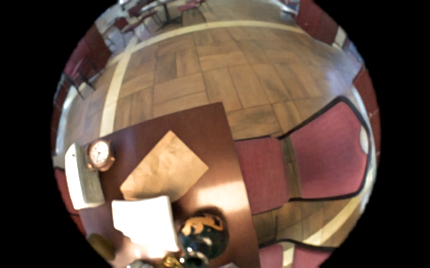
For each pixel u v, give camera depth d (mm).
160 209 242
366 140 1004
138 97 1388
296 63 1464
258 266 241
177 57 1570
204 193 338
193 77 1416
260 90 1314
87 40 790
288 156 1081
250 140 683
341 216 751
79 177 229
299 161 543
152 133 402
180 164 365
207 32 1773
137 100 1374
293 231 840
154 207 245
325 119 381
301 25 1842
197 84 1377
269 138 676
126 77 1551
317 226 803
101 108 1413
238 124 1203
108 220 301
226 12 2169
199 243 188
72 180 240
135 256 252
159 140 393
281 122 1188
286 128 1166
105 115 1360
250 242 281
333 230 707
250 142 669
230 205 324
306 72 1408
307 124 495
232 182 344
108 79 1622
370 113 830
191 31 1830
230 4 2519
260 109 1241
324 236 717
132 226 229
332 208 837
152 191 342
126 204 264
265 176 599
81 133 1321
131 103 1369
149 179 351
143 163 370
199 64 1485
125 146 394
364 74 678
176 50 1634
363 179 174
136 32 2228
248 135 1165
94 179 320
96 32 961
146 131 406
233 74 1400
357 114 223
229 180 346
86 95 1614
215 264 258
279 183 583
